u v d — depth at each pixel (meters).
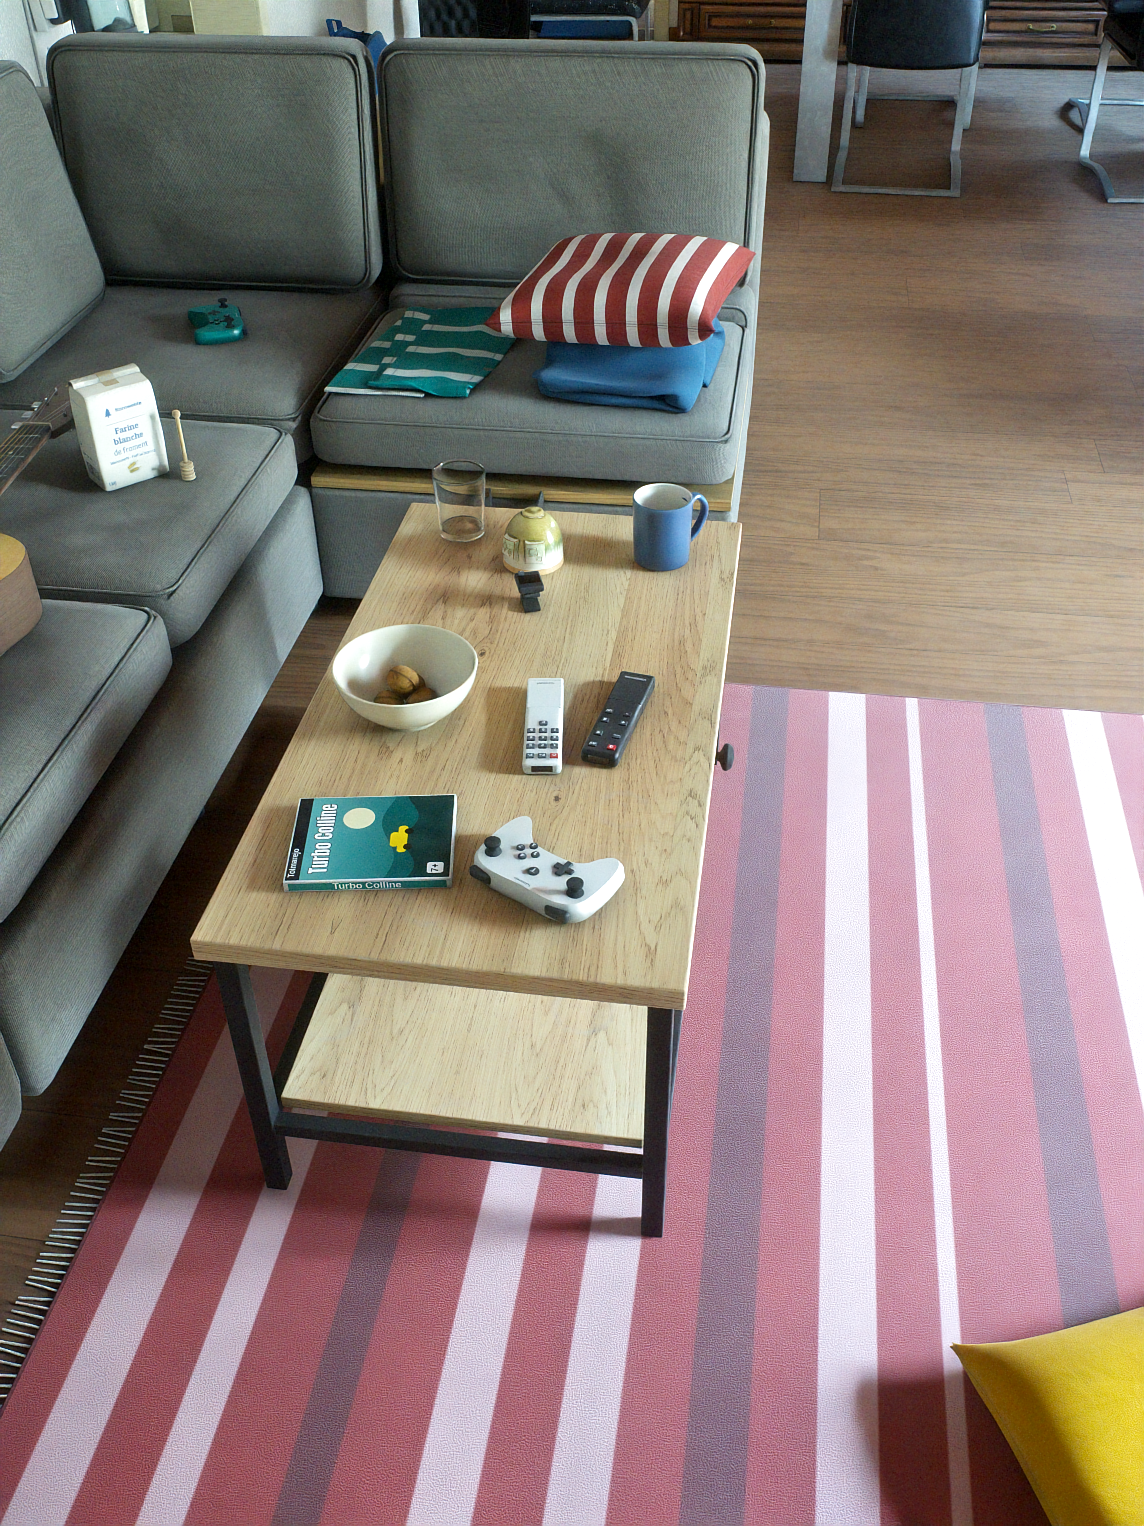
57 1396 1.470
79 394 2.067
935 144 5.126
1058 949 1.953
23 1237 1.626
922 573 2.760
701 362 2.381
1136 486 3.032
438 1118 1.579
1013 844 2.125
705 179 2.599
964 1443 1.419
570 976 1.355
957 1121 1.728
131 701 1.835
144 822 1.907
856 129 5.300
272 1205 1.648
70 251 2.638
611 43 2.544
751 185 2.621
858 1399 1.456
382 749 1.639
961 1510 1.368
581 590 1.911
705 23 6.082
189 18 6.808
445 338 2.586
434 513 2.087
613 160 2.606
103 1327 1.530
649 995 1.348
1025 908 2.017
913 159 4.980
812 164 4.743
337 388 2.430
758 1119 1.734
